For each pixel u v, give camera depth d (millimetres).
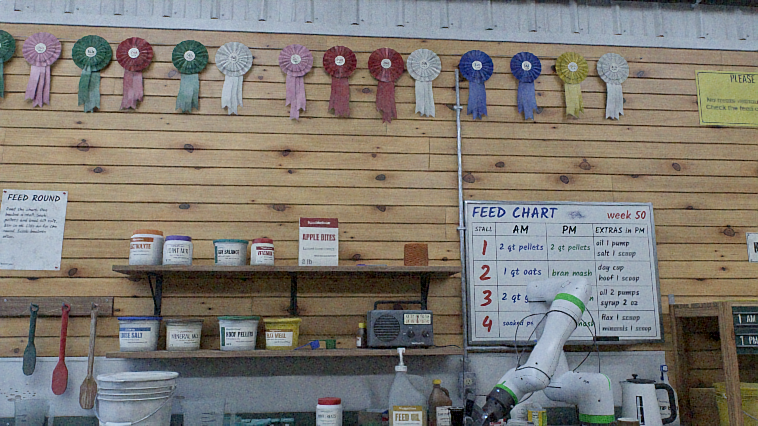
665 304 2874
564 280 2451
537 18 3080
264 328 2686
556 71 3007
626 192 2958
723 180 3016
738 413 2405
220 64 2857
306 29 2948
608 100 3008
